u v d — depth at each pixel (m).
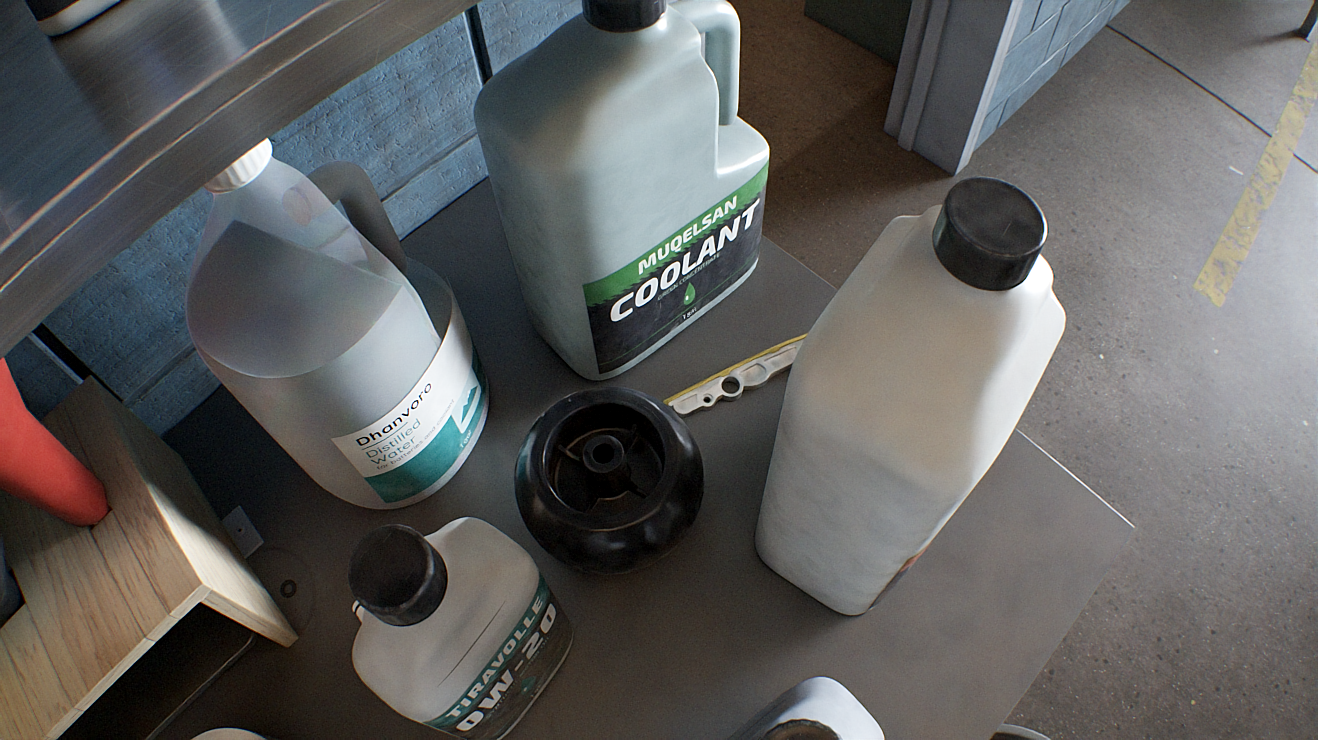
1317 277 1.757
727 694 0.510
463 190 0.722
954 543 0.555
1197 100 2.081
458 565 0.354
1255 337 1.666
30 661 0.382
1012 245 0.313
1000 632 0.523
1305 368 1.622
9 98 0.228
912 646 0.521
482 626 0.368
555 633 0.468
